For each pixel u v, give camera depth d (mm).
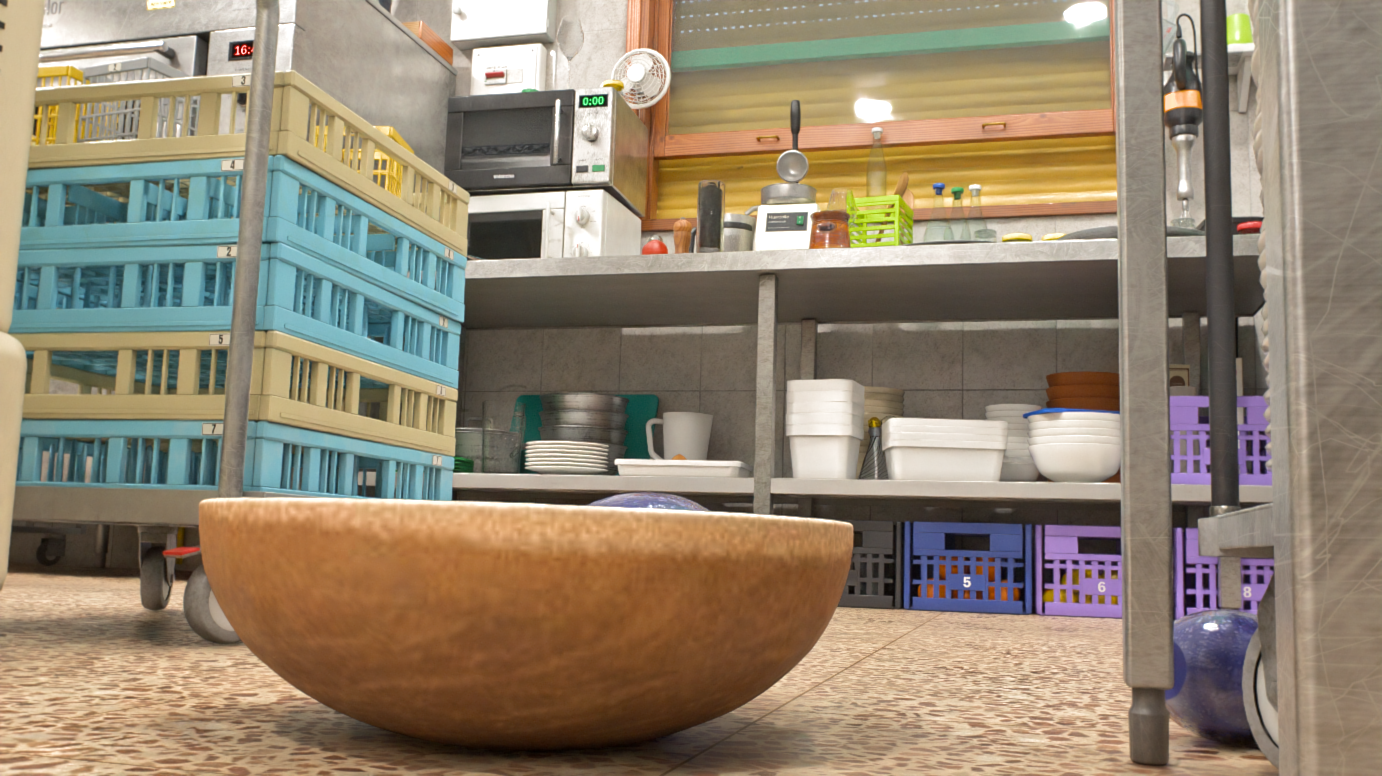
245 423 1322
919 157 3726
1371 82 273
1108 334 3354
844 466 2885
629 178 3516
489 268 3053
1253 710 724
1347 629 260
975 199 3664
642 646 643
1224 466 743
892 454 2854
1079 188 3588
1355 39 275
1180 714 824
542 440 3390
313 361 1462
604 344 3739
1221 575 2587
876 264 2796
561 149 3381
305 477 1446
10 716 786
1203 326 3292
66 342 1429
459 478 3079
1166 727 744
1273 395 288
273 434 1368
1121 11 799
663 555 636
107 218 1569
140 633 1468
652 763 696
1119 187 788
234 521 678
